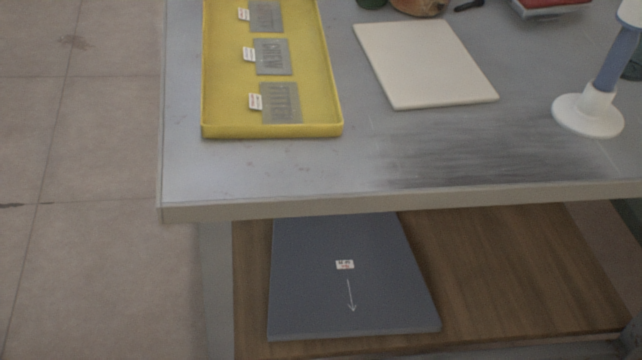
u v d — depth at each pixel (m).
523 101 0.828
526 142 0.767
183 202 0.651
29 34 2.132
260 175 0.688
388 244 1.261
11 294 1.408
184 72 0.812
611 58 0.743
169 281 1.464
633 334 1.162
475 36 0.936
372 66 0.847
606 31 0.974
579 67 0.897
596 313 1.212
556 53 0.919
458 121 0.786
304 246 1.239
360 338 1.127
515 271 1.268
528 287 1.242
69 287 1.432
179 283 1.463
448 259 1.276
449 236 1.321
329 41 0.895
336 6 0.967
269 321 1.110
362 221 1.299
